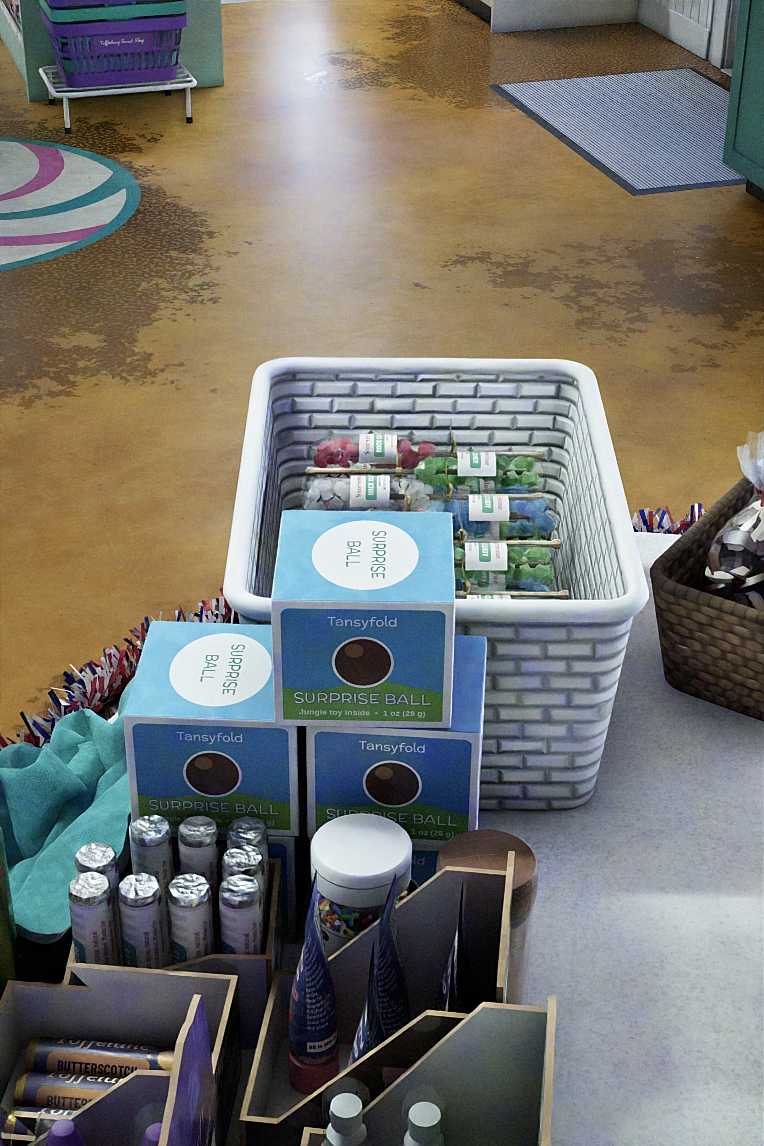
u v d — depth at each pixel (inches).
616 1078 36.07
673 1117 35.21
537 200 203.76
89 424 153.70
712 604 45.25
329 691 35.53
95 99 236.36
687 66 252.55
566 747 42.01
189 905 34.89
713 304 177.82
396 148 219.62
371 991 31.72
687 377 162.96
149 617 127.34
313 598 34.47
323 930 35.89
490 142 221.98
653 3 267.91
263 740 36.45
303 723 35.96
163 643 38.58
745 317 175.06
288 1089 35.55
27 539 136.70
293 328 171.81
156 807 37.53
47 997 35.57
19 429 152.77
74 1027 35.94
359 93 239.76
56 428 152.99
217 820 37.63
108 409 156.26
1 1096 35.17
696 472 147.05
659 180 209.28
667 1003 37.88
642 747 45.65
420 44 261.52
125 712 36.39
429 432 51.35
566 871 41.50
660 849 42.21
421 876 38.09
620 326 172.89
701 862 41.81
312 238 192.72
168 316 174.07
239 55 255.55
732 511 49.98
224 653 38.27
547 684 40.85
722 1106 35.46
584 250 190.32
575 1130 34.91
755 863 41.80
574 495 49.55
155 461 147.92
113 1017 35.67
